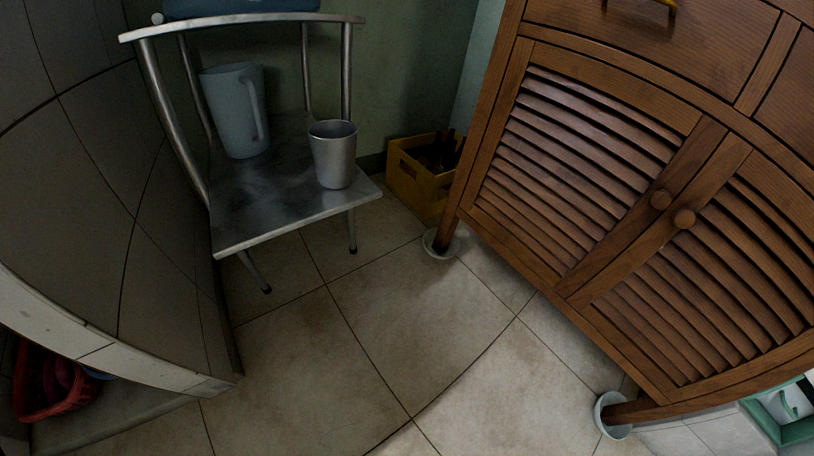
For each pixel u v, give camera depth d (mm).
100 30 139
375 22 575
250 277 550
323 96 638
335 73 613
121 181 202
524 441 360
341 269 630
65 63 88
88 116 138
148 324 176
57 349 68
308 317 511
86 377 179
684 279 223
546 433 372
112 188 180
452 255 676
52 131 83
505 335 553
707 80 140
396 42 661
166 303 233
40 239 65
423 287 632
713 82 135
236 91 281
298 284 569
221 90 267
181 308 268
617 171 268
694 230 199
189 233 410
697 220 197
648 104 205
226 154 365
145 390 242
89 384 171
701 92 150
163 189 336
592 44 228
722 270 176
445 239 663
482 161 459
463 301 616
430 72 828
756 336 131
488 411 409
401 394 421
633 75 214
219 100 276
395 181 897
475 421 392
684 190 199
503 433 374
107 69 172
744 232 148
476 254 753
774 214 112
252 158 367
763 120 102
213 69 289
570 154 322
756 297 137
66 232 95
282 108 579
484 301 625
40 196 69
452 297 621
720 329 176
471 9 724
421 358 486
